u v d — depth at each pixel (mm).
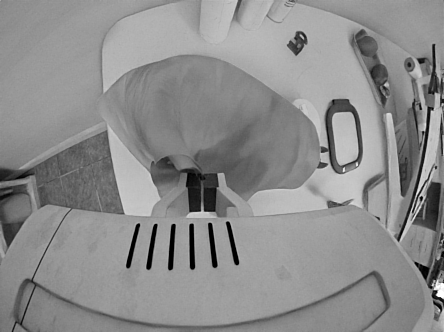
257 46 269
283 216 68
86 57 302
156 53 238
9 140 327
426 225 1089
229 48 260
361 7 290
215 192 99
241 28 261
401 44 432
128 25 224
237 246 54
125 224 56
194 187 96
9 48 101
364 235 56
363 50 293
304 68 288
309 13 288
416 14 192
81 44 253
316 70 294
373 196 321
